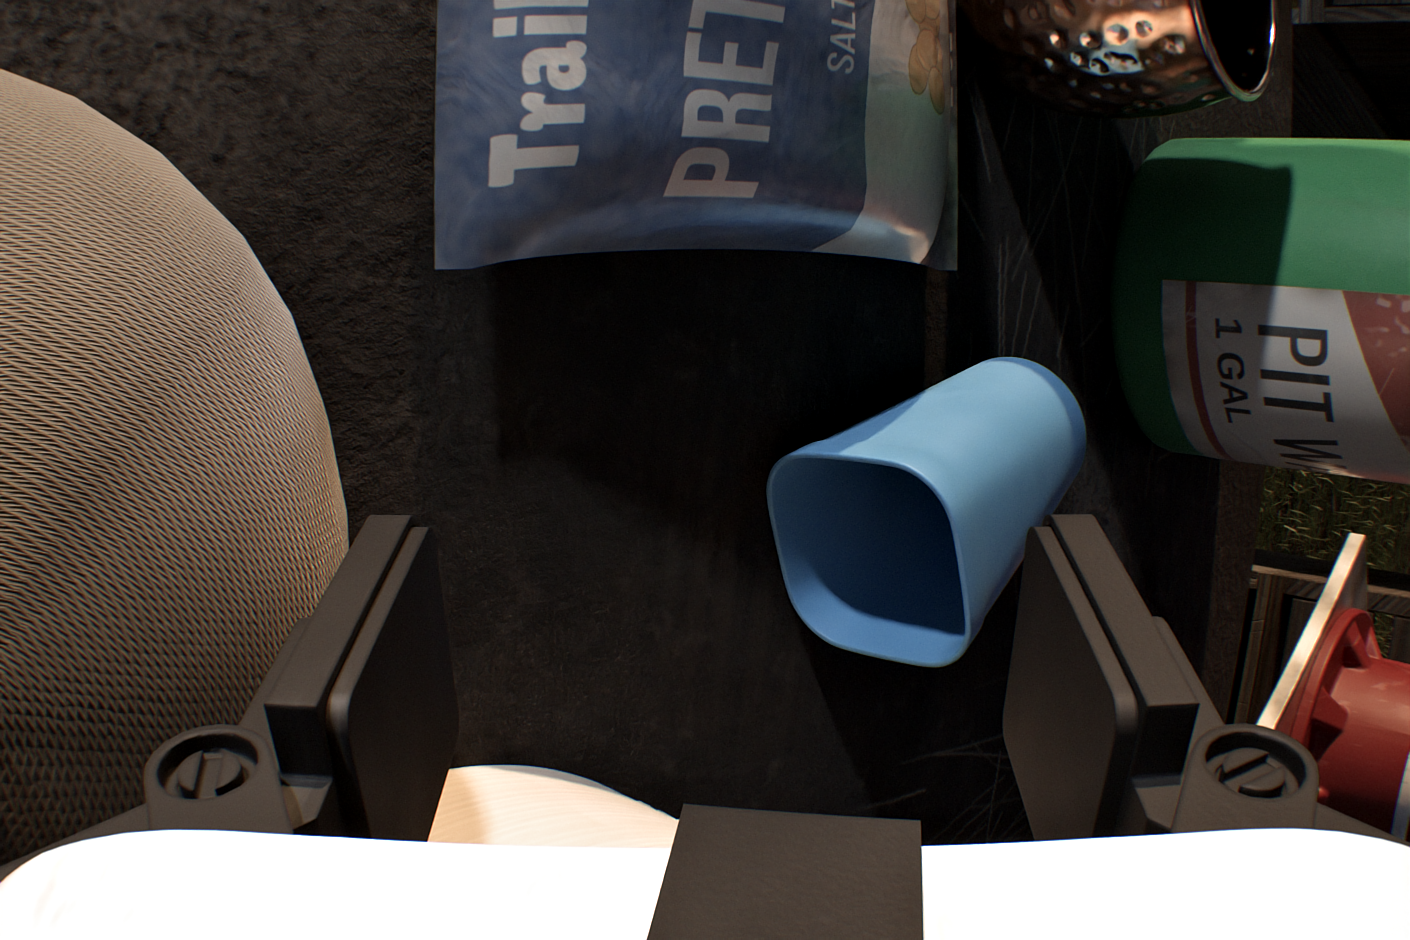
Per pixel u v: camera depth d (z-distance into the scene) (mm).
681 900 60
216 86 219
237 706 150
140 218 150
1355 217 395
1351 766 695
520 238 257
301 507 166
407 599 122
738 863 63
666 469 318
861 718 392
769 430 344
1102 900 60
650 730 325
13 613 119
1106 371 484
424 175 256
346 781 102
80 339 131
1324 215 404
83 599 127
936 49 324
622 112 253
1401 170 392
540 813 258
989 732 452
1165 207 455
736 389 333
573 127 250
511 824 250
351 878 62
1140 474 518
